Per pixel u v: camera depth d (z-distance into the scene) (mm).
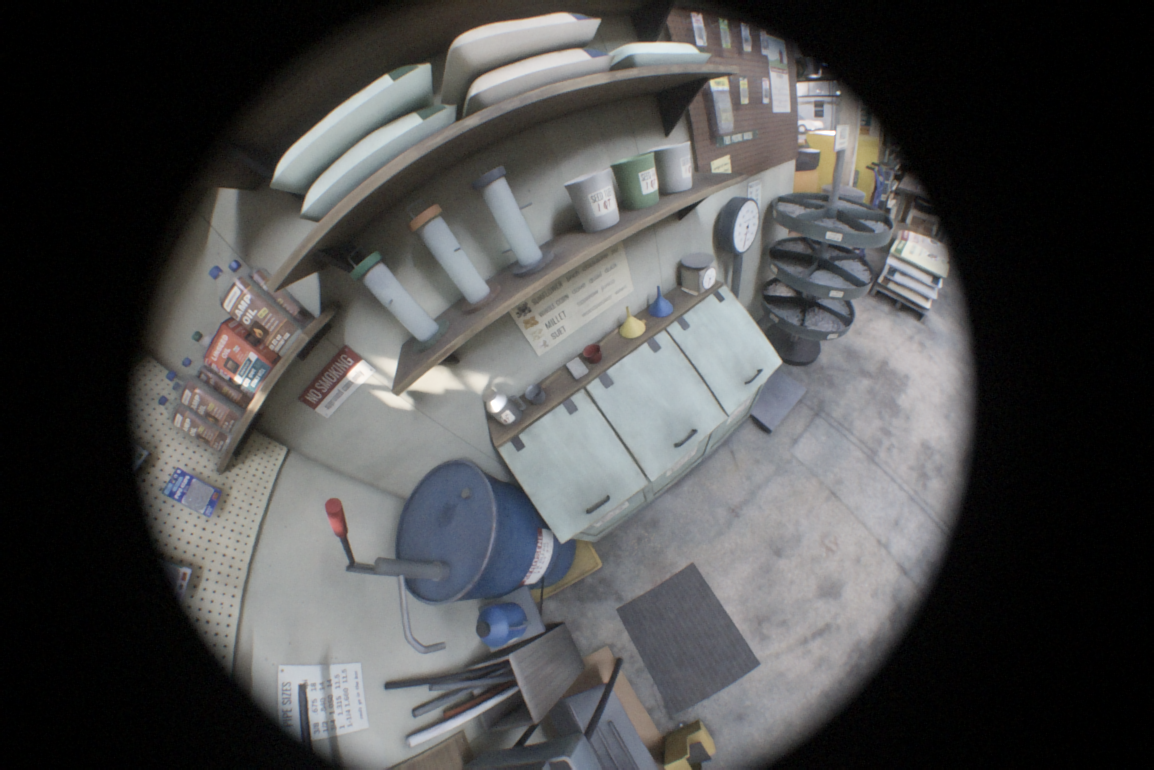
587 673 868
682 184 532
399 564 536
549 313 847
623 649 897
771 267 1080
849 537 679
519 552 811
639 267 890
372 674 400
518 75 232
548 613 1154
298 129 207
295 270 279
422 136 259
